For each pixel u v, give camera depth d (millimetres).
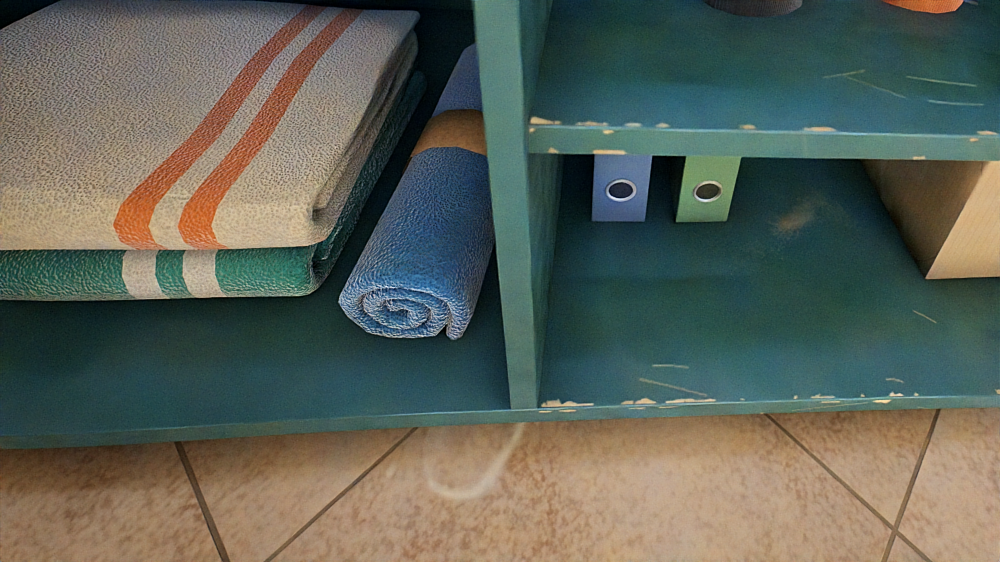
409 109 612
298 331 419
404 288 385
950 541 440
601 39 337
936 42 373
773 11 379
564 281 473
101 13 561
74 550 391
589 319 448
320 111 470
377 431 463
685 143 281
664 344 437
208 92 480
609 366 419
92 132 430
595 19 355
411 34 618
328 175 424
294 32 560
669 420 489
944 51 364
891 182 566
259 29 558
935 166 496
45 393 374
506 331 338
